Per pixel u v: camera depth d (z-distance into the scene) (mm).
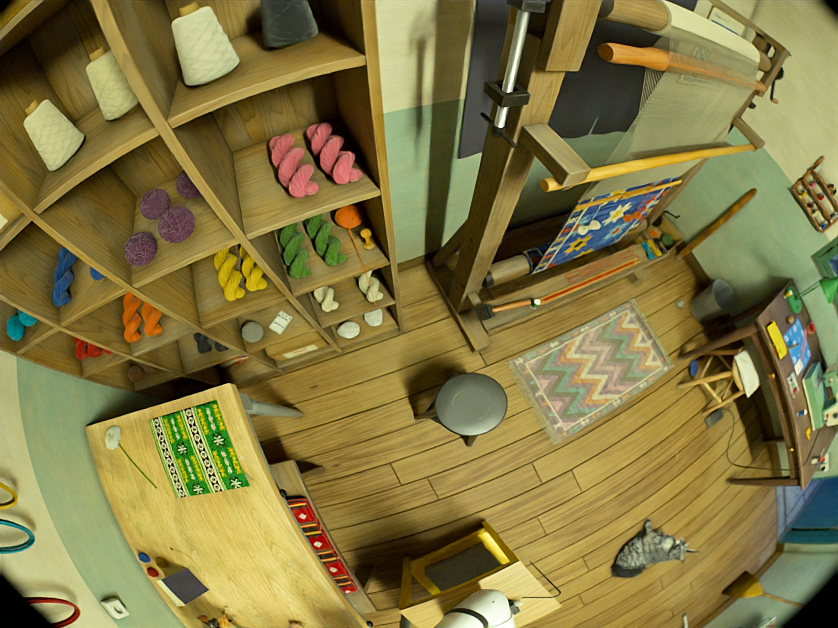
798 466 778
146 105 322
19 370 574
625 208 1209
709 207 1662
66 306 624
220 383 1577
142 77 280
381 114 544
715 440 1520
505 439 1609
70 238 440
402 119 973
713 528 1230
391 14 601
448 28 687
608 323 1857
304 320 1377
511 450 1584
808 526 731
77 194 473
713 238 1727
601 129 1317
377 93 496
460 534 1393
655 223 1688
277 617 592
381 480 1520
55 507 425
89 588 273
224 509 766
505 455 1574
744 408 1588
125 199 698
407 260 1887
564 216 1969
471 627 491
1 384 456
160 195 684
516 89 558
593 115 1211
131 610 343
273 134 831
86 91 394
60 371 768
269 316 1382
